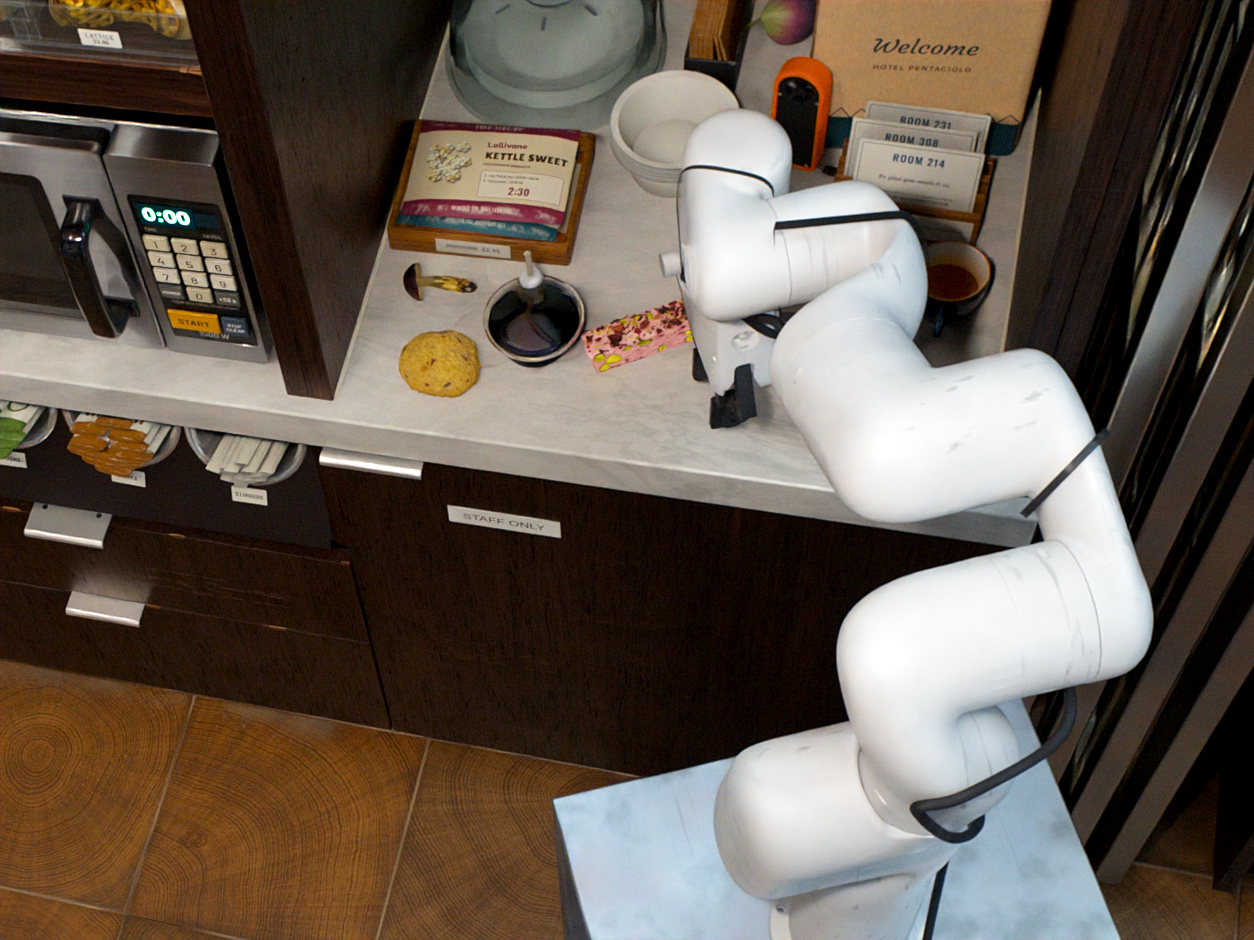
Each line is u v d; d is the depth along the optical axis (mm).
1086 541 1104
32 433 2103
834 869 1284
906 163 1717
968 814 1177
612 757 2321
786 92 1749
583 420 1738
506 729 2333
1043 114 1722
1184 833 2306
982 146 1725
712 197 1349
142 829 2536
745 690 2076
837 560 1798
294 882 2467
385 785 2506
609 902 1685
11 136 1619
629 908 1679
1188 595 1711
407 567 2039
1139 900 2279
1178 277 1368
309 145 1583
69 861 2533
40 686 2658
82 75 1498
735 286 1330
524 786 2474
